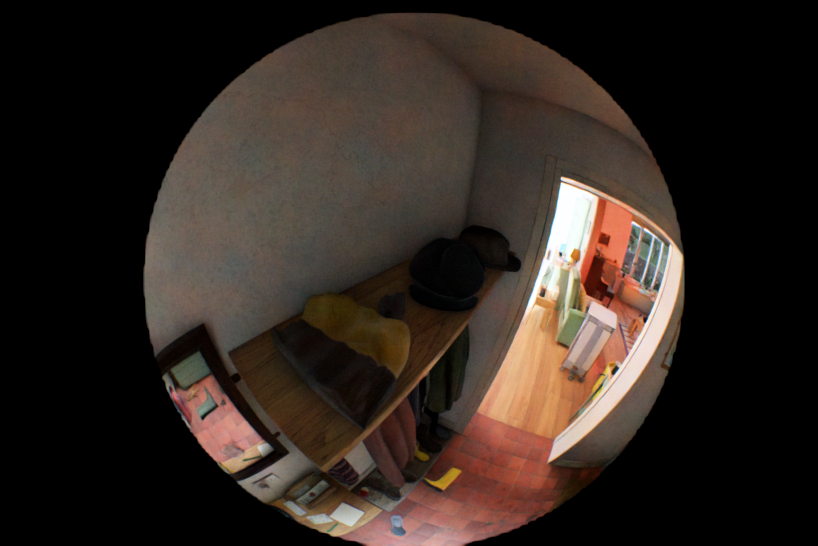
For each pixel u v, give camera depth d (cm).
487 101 81.8
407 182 62.5
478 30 24.2
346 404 22.6
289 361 31.0
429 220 80.9
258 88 18.2
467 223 112.5
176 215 16.8
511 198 96.1
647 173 46.5
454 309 51.7
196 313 24.4
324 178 39.9
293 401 27.1
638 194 56.6
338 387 23.3
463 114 73.8
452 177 84.4
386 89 40.8
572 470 109.2
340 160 41.1
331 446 22.3
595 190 73.3
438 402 118.0
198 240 22.4
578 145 68.0
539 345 287.0
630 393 76.8
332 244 48.2
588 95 36.5
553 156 77.4
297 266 42.1
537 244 95.4
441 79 54.0
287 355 30.1
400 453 69.4
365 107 39.3
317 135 34.0
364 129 42.2
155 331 14.0
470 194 106.1
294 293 43.4
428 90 52.2
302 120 29.8
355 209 50.2
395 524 83.3
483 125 88.6
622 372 99.1
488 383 136.6
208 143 16.7
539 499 89.5
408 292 58.2
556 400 200.1
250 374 28.9
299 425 23.9
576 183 80.6
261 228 32.6
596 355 192.7
